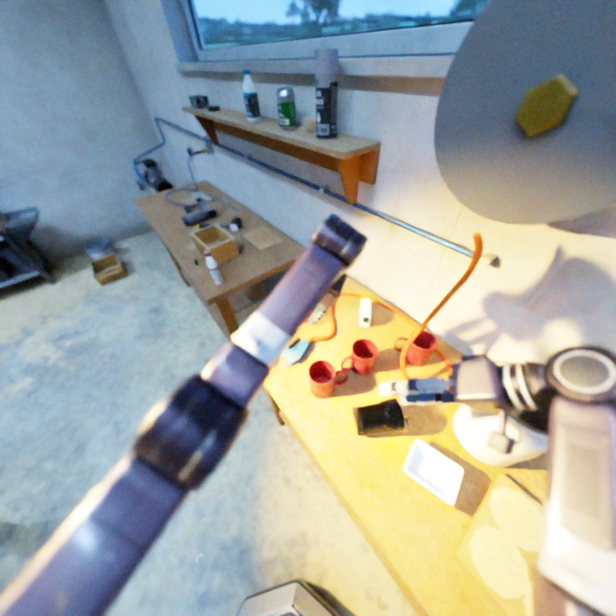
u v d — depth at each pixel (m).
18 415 1.664
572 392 0.278
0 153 2.282
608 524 0.226
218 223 1.581
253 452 1.454
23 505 1.320
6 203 2.467
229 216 1.644
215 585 1.093
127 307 2.355
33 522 1.269
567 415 0.277
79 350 2.023
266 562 1.137
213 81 1.347
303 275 0.334
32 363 1.952
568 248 0.531
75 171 2.639
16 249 2.325
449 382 0.384
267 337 0.309
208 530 1.221
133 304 2.381
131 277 2.681
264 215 1.638
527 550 0.502
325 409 0.734
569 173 0.364
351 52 0.808
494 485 0.578
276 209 1.470
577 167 0.355
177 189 1.999
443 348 0.865
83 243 3.011
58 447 1.514
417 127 0.653
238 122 1.057
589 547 0.228
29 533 1.240
